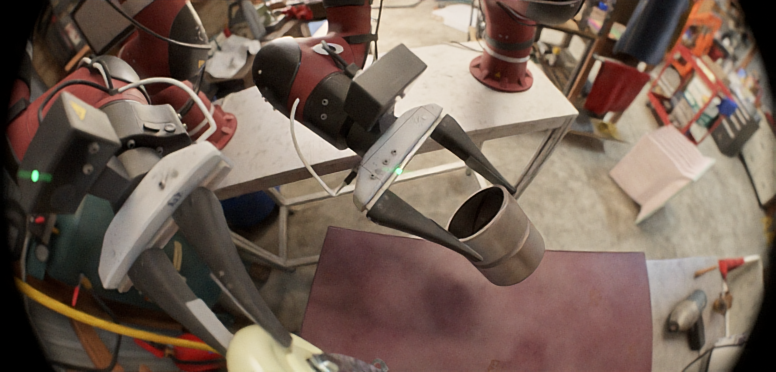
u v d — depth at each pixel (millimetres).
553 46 2076
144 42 240
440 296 390
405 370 327
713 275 286
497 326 349
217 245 132
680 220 1126
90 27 205
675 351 238
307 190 1596
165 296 112
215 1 1093
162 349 438
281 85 239
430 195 1497
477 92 612
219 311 1095
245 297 128
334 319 381
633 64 1089
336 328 373
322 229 1435
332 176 1639
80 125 57
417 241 448
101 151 78
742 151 1158
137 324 692
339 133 243
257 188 558
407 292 399
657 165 986
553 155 1574
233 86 1051
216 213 143
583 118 1488
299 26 1343
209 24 1116
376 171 230
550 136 667
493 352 327
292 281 1271
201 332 113
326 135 253
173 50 278
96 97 106
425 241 446
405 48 183
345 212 1485
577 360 288
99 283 392
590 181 1427
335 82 239
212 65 984
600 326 310
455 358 330
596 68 2197
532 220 1337
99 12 196
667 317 292
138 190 118
